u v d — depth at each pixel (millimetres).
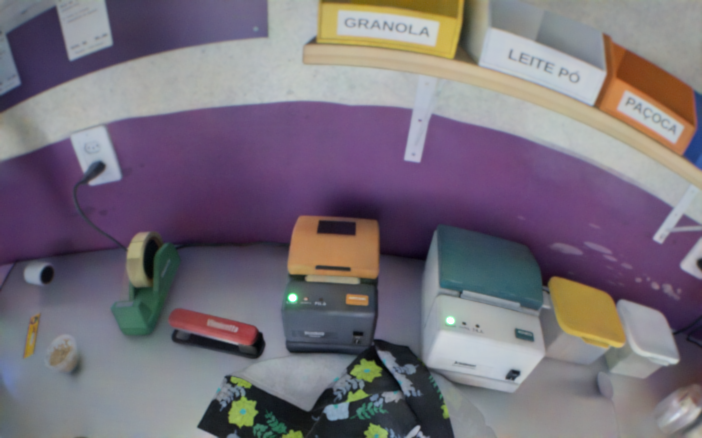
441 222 564
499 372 485
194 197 538
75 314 552
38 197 475
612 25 187
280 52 312
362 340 496
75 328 540
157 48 277
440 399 477
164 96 354
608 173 397
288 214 577
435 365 494
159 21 239
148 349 529
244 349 519
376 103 383
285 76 347
